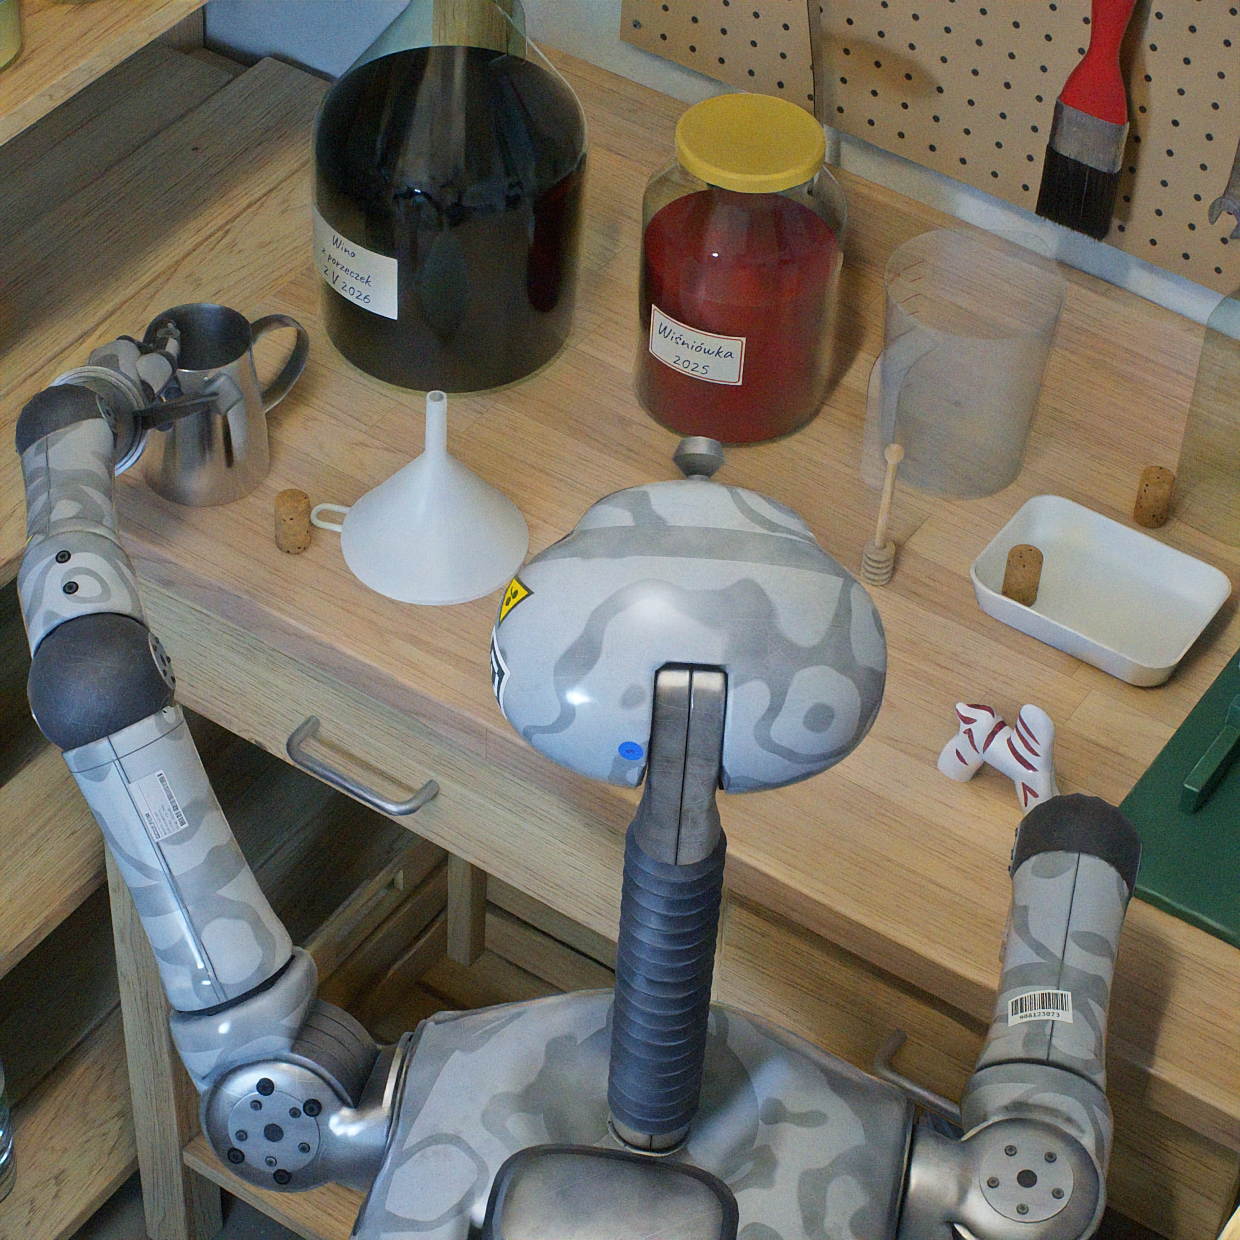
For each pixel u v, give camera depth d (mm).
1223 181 2088
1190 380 2198
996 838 1914
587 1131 1542
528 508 2106
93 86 2520
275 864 2910
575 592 1337
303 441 2144
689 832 1378
